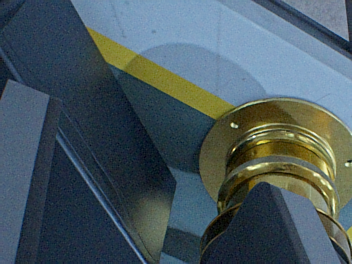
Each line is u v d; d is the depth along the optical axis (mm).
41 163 61
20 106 68
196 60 387
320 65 387
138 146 400
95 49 376
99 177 346
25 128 65
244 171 383
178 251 491
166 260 497
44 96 73
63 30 345
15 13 307
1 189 54
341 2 1256
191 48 382
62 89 331
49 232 360
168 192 426
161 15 369
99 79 372
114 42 380
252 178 381
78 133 336
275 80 394
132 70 392
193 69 391
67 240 364
